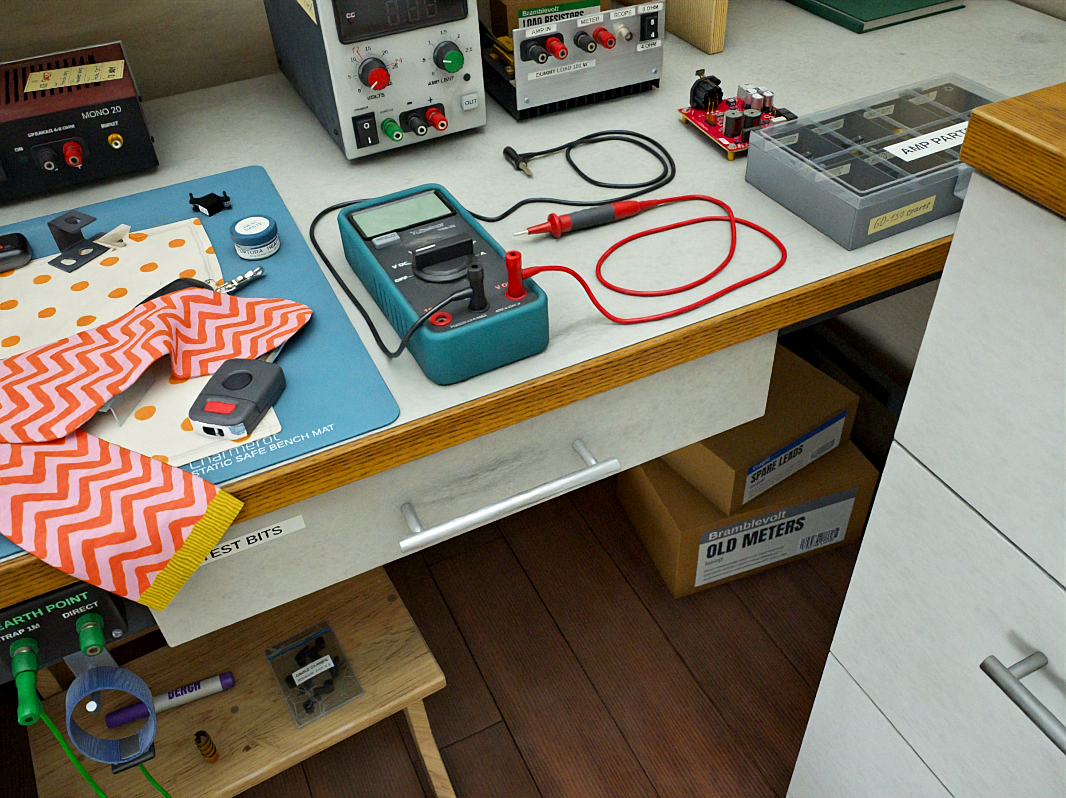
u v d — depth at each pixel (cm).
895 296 139.2
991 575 59.0
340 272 67.9
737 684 123.1
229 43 96.5
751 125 78.1
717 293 63.2
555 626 131.1
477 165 79.5
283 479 52.9
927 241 67.6
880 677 74.8
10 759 119.5
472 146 82.3
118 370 56.6
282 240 71.2
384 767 116.5
